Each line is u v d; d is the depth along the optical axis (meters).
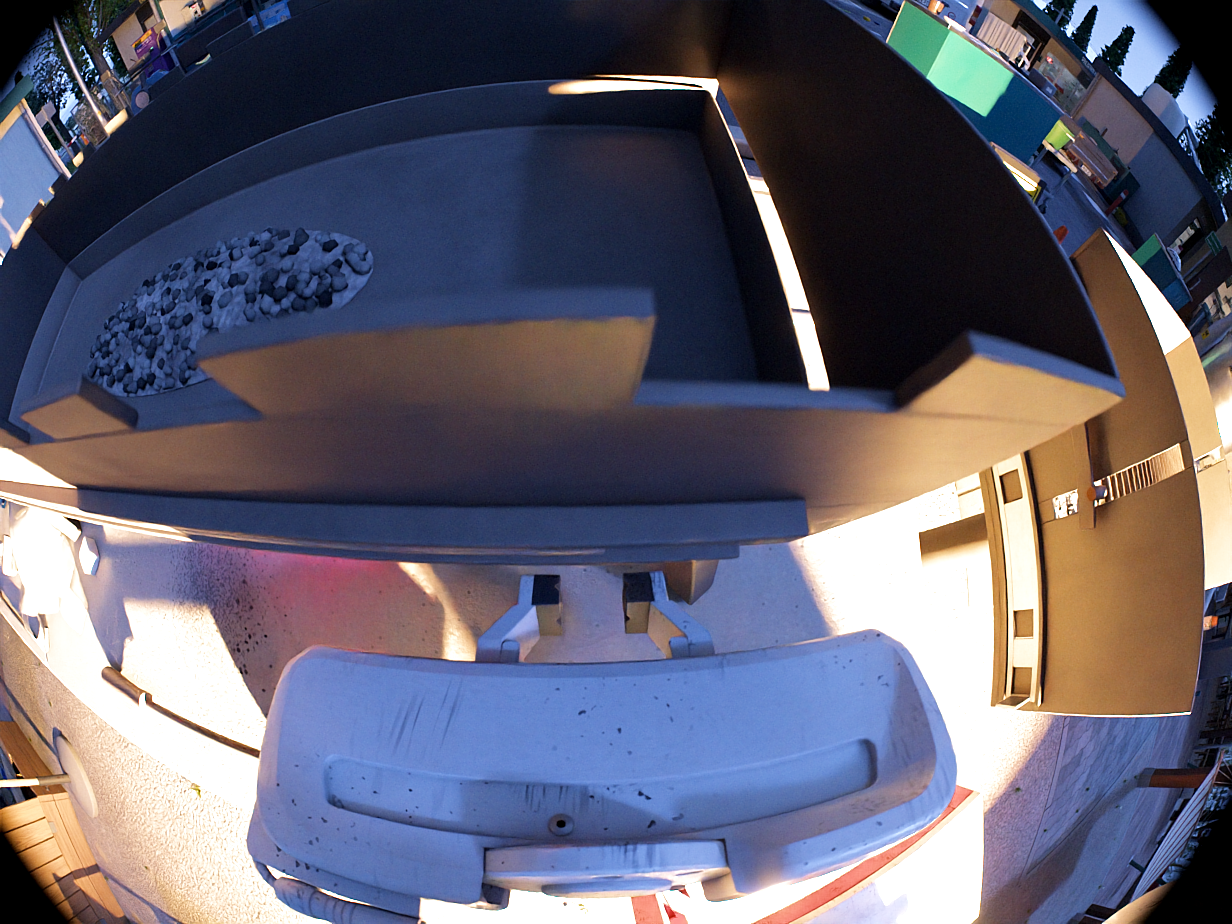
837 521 0.125
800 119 0.126
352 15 0.128
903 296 0.094
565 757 0.094
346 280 0.191
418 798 0.081
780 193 0.157
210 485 0.068
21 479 0.062
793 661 0.116
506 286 0.196
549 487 0.071
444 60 0.181
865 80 0.082
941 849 0.281
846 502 0.095
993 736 0.907
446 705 0.104
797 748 0.092
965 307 0.072
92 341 0.182
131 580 0.232
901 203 0.086
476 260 0.200
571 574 0.269
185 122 0.140
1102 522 0.198
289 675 0.103
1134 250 2.788
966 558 0.593
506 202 0.214
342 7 0.119
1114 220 2.923
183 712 0.206
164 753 0.186
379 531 0.080
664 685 0.112
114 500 0.075
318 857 0.058
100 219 0.162
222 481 0.065
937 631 1.026
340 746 0.087
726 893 0.074
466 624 0.256
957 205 0.066
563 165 0.225
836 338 0.132
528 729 0.100
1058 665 0.221
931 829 0.308
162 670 0.214
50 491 0.070
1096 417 0.207
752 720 0.101
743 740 0.096
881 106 0.080
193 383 0.173
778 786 0.085
